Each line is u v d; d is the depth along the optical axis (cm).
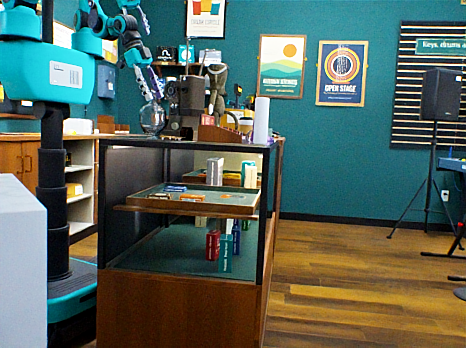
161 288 138.7
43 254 60.0
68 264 192.9
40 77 167.9
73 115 373.3
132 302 140.7
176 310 138.7
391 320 213.1
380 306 230.3
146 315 140.4
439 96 360.6
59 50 173.6
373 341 190.2
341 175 439.3
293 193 448.6
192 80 160.1
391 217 435.9
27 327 59.8
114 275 140.9
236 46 442.5
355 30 423.3
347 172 438.1
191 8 444.6
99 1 201.1
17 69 163.7
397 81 420.3
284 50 434.6
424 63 415.0
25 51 162.8
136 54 132.6
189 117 165.5
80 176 342.4
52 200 182.7
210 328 137.5
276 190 258.8
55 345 166.0
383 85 424.5
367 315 217.8
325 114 435.7
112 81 434.1
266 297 185.8
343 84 429.2
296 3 429.3
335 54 427.5
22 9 158.9
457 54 409.0
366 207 438.7
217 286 135.8
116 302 141.6
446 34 409.5
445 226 427.5
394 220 434.4
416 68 416.5
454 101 366.4
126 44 133.9
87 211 344.5
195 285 136.8
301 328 199.6
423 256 333.8
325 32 427.8
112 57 443.5
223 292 135.6
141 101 463.7
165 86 167.6
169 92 166.4
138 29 456.3
